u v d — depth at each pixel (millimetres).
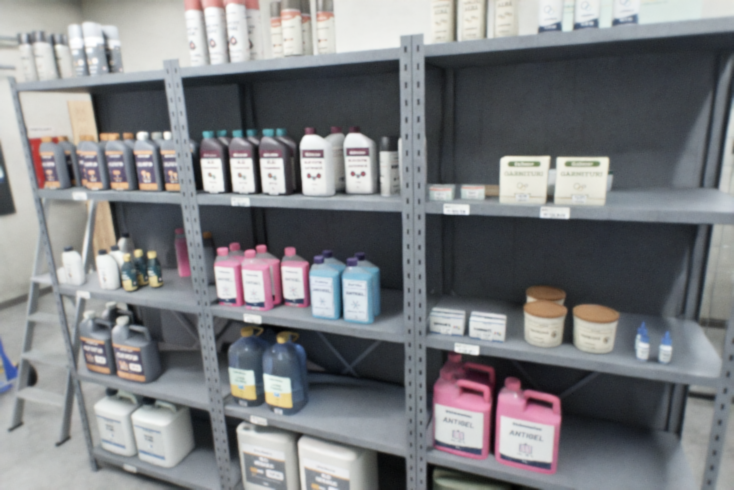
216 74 1666
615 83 1603
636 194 1492
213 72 1663
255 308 1898
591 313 1481
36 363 3748
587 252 1769
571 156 1709
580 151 1694
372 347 2199
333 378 2260
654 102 1576
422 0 4116
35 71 2054
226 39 1692
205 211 2390
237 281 1917
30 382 3340
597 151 1674
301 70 1640
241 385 2034
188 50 5115
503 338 1546
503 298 1931
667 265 1682
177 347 2635
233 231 2356
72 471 2550
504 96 1742
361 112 1959
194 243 1888
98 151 2009
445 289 1989
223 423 2082
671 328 1610
